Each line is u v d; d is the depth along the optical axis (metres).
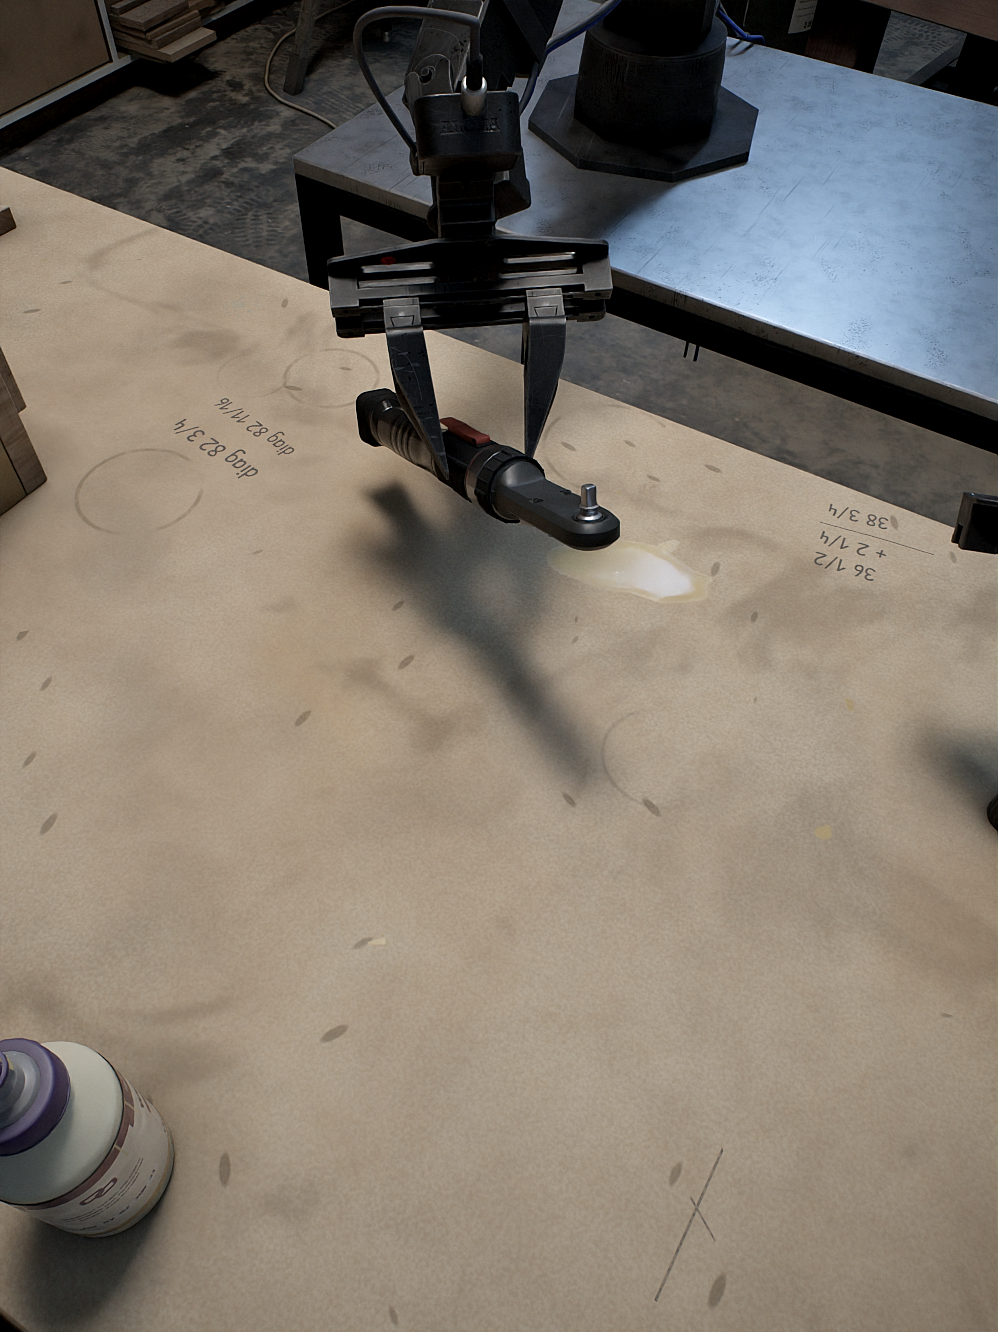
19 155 2.400
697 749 0.562
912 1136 0.441
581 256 0.531
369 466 0.698
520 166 0.542
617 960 0.487
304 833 0.524
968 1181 0.431
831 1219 0.421
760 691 0.588
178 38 2.494
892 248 0.812
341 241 0.953
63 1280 0.401
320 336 0.789
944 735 0.572
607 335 2.013
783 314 0.752
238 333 0.788
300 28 2.553
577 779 0.548
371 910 0.499
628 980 0.481
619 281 0.791
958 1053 0.464
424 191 0.850
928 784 0.552
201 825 0.526
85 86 2.532
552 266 0.542
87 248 0.857
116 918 0.494
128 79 2.634
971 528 0.460
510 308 0.551
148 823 0.526
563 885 0.510
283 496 0.678
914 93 0.988
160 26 2.463
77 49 2.400
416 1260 0.408
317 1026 0.464
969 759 0.562
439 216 0.511
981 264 0.801
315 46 2.814
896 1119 0.446
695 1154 0.435
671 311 0.786
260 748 0.556
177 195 2.304
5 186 0.916
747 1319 0.399
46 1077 0.328
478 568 0.642
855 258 0.802
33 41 2.296
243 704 0.573
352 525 0.663
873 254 0.806
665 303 0.782
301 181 0.896
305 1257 0.408
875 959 0.490
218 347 0.777
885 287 0.778
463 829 0.528
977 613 0.629
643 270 0.784
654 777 0.550
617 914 0.501
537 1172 0.429
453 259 0.526
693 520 0.673
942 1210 0.424
